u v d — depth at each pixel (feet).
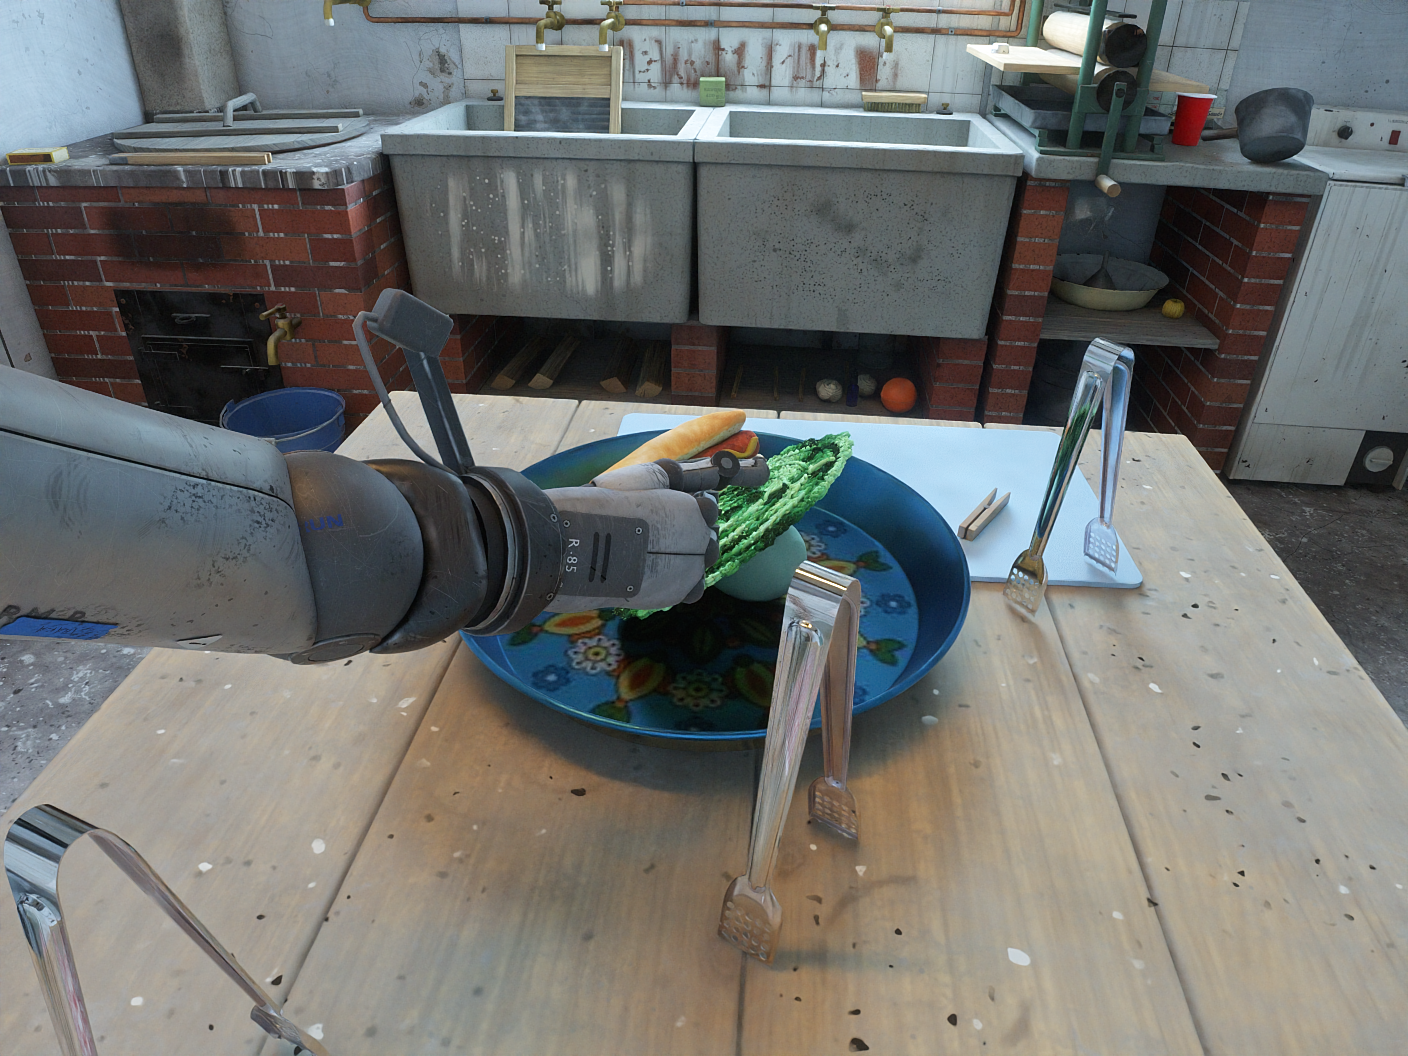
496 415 2.813
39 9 7.235
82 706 5.599
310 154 7.181
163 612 0.740
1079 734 1.688
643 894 1.389
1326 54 8.012
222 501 0.762
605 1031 1.204
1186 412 8.078
